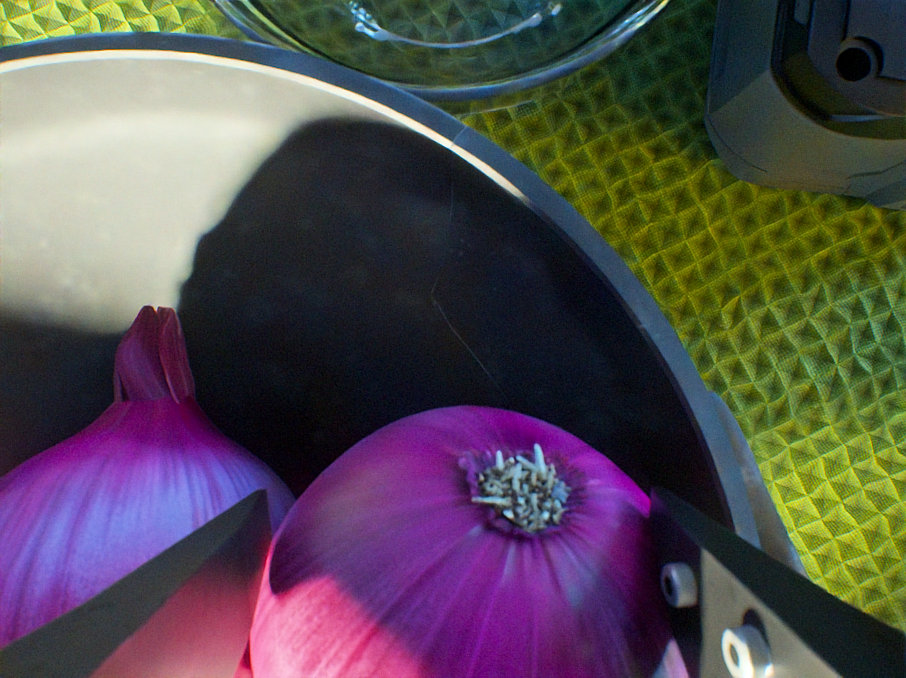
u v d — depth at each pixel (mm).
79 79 144
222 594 102
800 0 153
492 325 164
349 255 168
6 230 167
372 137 147
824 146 174
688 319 211
